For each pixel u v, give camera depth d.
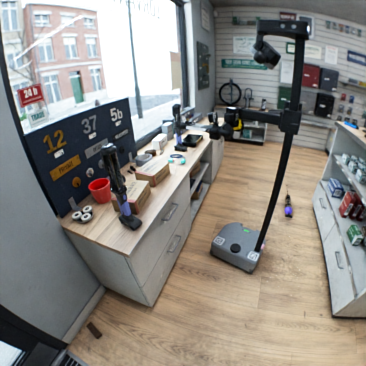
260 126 2.906
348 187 1.379
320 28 1.818
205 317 0.968
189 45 1.804
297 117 0.634
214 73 2.891
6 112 0.437
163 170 1.026
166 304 1.050
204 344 0.832
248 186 2.077
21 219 0.564
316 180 2.116
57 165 0.727
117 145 1.101
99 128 0.928
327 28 1.764
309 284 1.047
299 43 0.490
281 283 1.095
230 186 2.094
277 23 0.446
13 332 0.484
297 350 0.713
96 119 0.892
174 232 1.105
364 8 0.992
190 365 0.737
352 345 0.620
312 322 0.828
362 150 1.189
